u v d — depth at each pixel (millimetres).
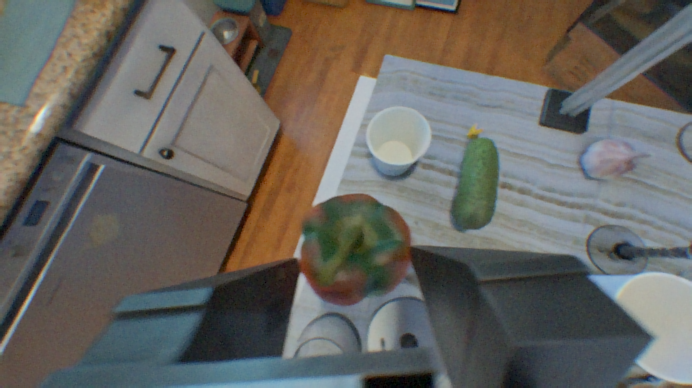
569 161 374
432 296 109
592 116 384
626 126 375
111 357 57
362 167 411
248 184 1182
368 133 324
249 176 1175
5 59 492
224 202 1050
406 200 391
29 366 571
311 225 160
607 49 986
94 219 600
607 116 381
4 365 528
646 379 309
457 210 333
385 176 403
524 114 397
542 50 1327
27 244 500
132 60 572
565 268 59
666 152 360
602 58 1016
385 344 191
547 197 367
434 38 1422
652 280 254
